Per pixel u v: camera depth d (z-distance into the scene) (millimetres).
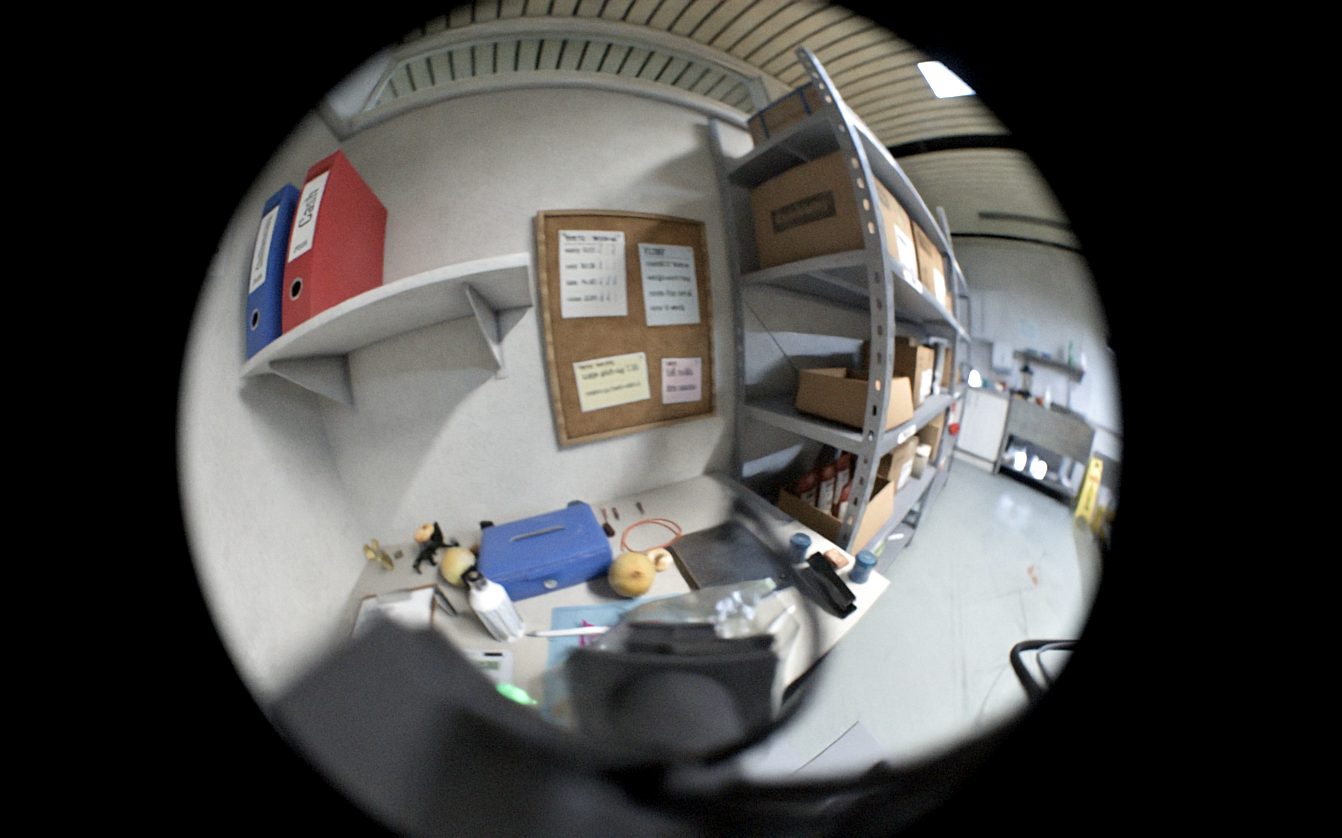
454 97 206
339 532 370
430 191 338
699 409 776
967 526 1048
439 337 476
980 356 1606
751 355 811
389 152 215
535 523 515
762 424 910
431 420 516
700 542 526
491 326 457
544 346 581
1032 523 640
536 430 628
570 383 618
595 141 440
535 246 499
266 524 139
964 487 1436
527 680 267
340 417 399
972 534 964
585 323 591
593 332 604
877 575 364
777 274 543
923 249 495
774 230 555
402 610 331
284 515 196
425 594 385
